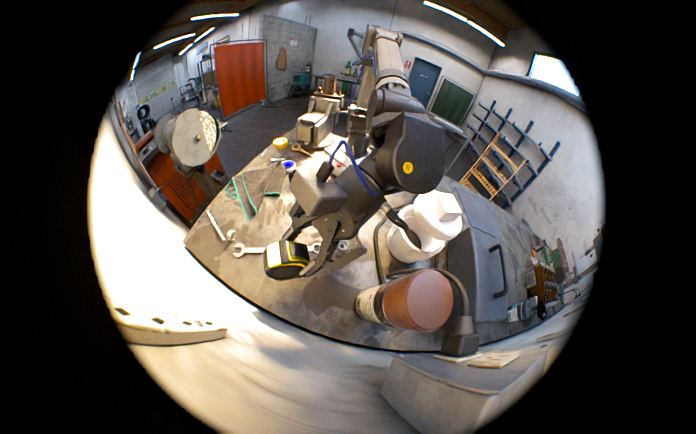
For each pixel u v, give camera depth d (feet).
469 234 0.955
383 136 0.565
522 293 0.896
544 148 2.841
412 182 0.400
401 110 0.507
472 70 7.948
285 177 1.453
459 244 1.042
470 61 6.999
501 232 1.524
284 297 0.818
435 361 0.198
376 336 0.741
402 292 0.364
